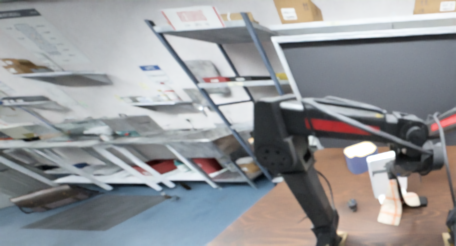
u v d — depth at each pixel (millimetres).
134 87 1858
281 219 567
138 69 1727
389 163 405
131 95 1828
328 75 848
